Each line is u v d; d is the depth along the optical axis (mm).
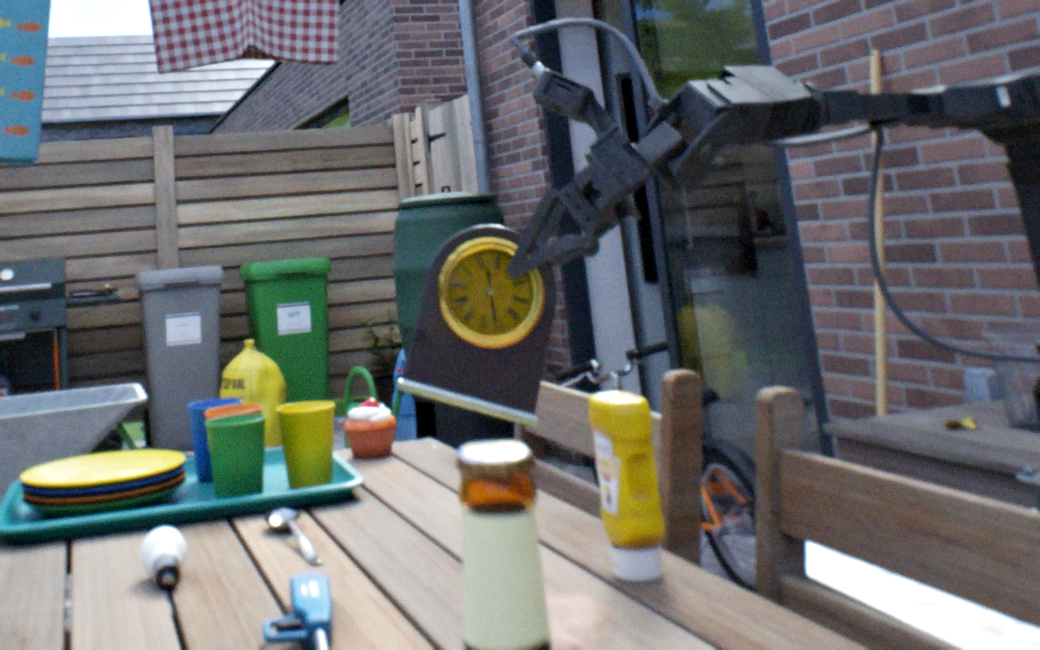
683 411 1142
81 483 1292
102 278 6664
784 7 3417
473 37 5895
